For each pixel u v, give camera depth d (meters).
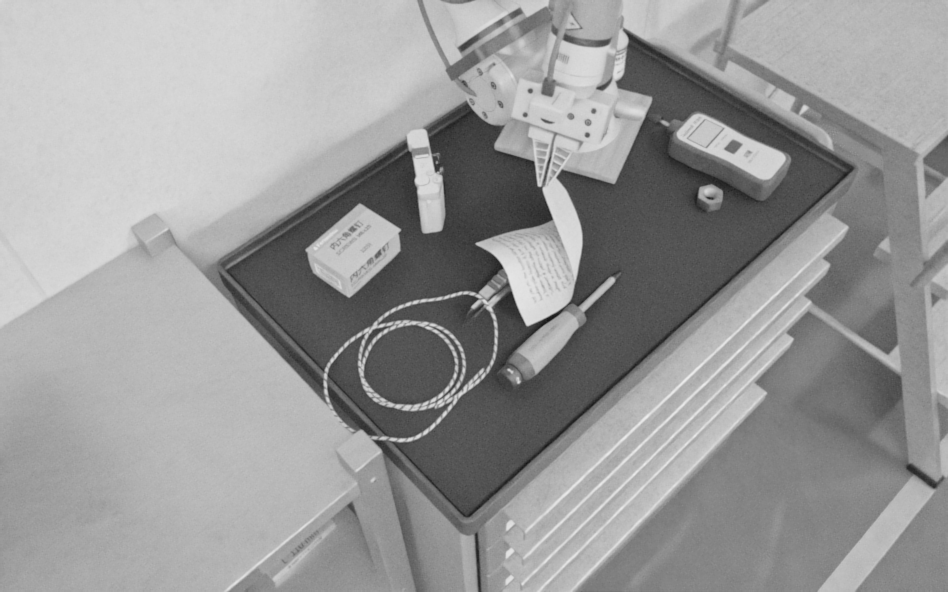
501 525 0.957
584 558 1.339
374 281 1.066
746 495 1.872
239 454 0.918
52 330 1.017
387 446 0.922
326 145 1.236
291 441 0.927
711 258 1.079
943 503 1.854
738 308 1.078
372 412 0.958
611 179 1.150
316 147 1.224
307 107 1.165
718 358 1.129
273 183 1.206
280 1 1.030
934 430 1.776
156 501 0.889
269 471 0.906
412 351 1.005
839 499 1.863
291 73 1.110
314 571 1.205
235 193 1.166
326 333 1.022
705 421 1.287
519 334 1.016
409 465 0.906
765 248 1.087
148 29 0.930
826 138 1.249
